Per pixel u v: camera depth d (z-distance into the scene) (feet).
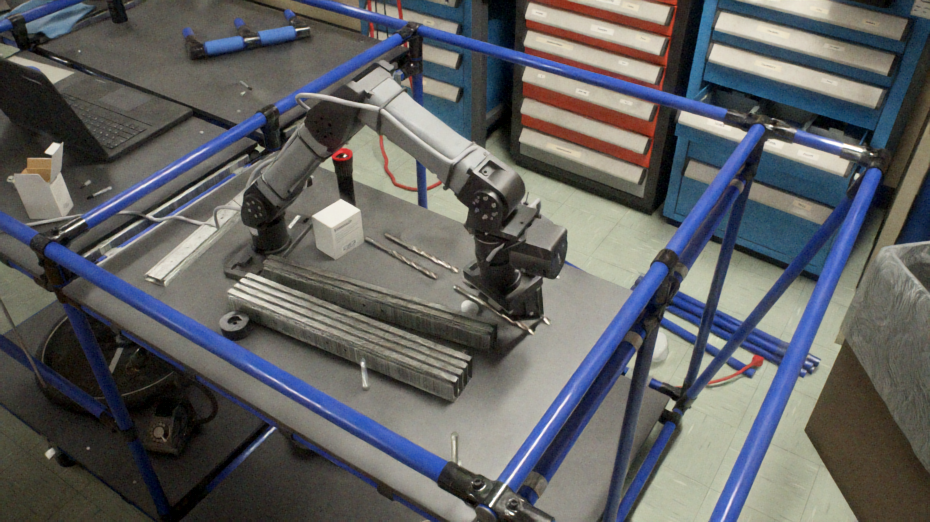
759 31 7.403
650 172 9.159
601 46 8.649
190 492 6.010
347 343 3.693
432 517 3.198
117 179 4.972
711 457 6.851
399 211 4.708
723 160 8.465
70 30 6.862
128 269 4.287
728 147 7.720
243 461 6.211
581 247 9.128
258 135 5.449
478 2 9.073
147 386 6.633
